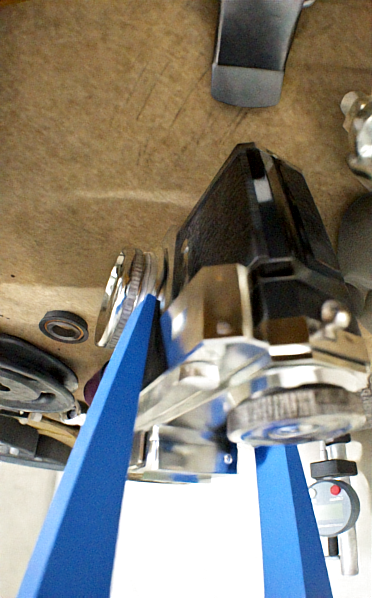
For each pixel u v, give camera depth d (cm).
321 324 6.0
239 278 6.7
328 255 7.9
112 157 10.9
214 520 46.9
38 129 9.9
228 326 6.0
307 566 6.0
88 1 6.5
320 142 10.1
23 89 8.6
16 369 18.5
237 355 6.3
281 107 9.2
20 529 84.3
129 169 11.4
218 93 8.6
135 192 12.3
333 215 12.8
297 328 5.8
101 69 8.3
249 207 8.1
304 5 6.1
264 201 8.1
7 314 20.1
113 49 7.8
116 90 8.9
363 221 11.1
